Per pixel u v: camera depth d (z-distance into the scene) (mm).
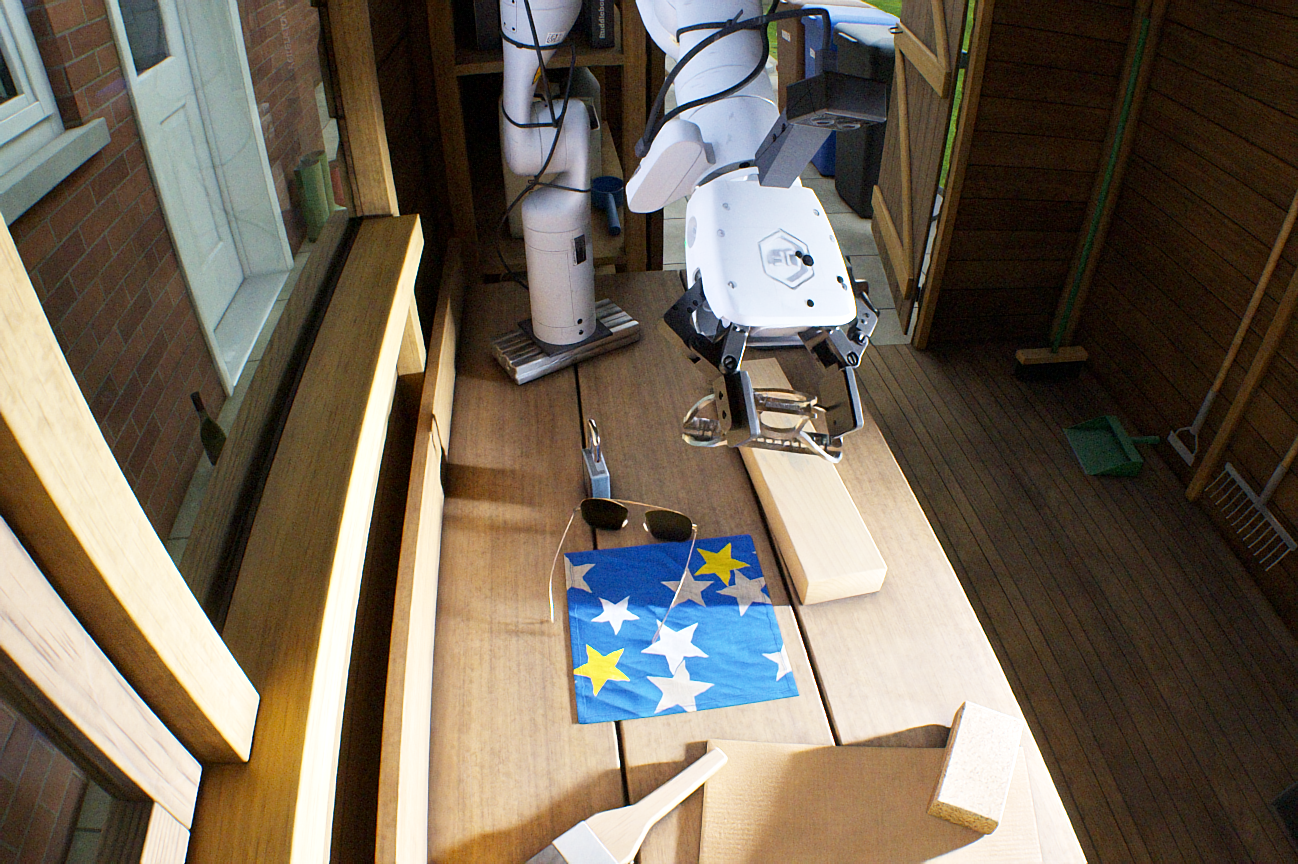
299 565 422
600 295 1242
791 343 505
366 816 585
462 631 745
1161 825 1321
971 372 2587
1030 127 2190
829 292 473
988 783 577
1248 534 1848
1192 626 1719
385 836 495
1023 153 2250
